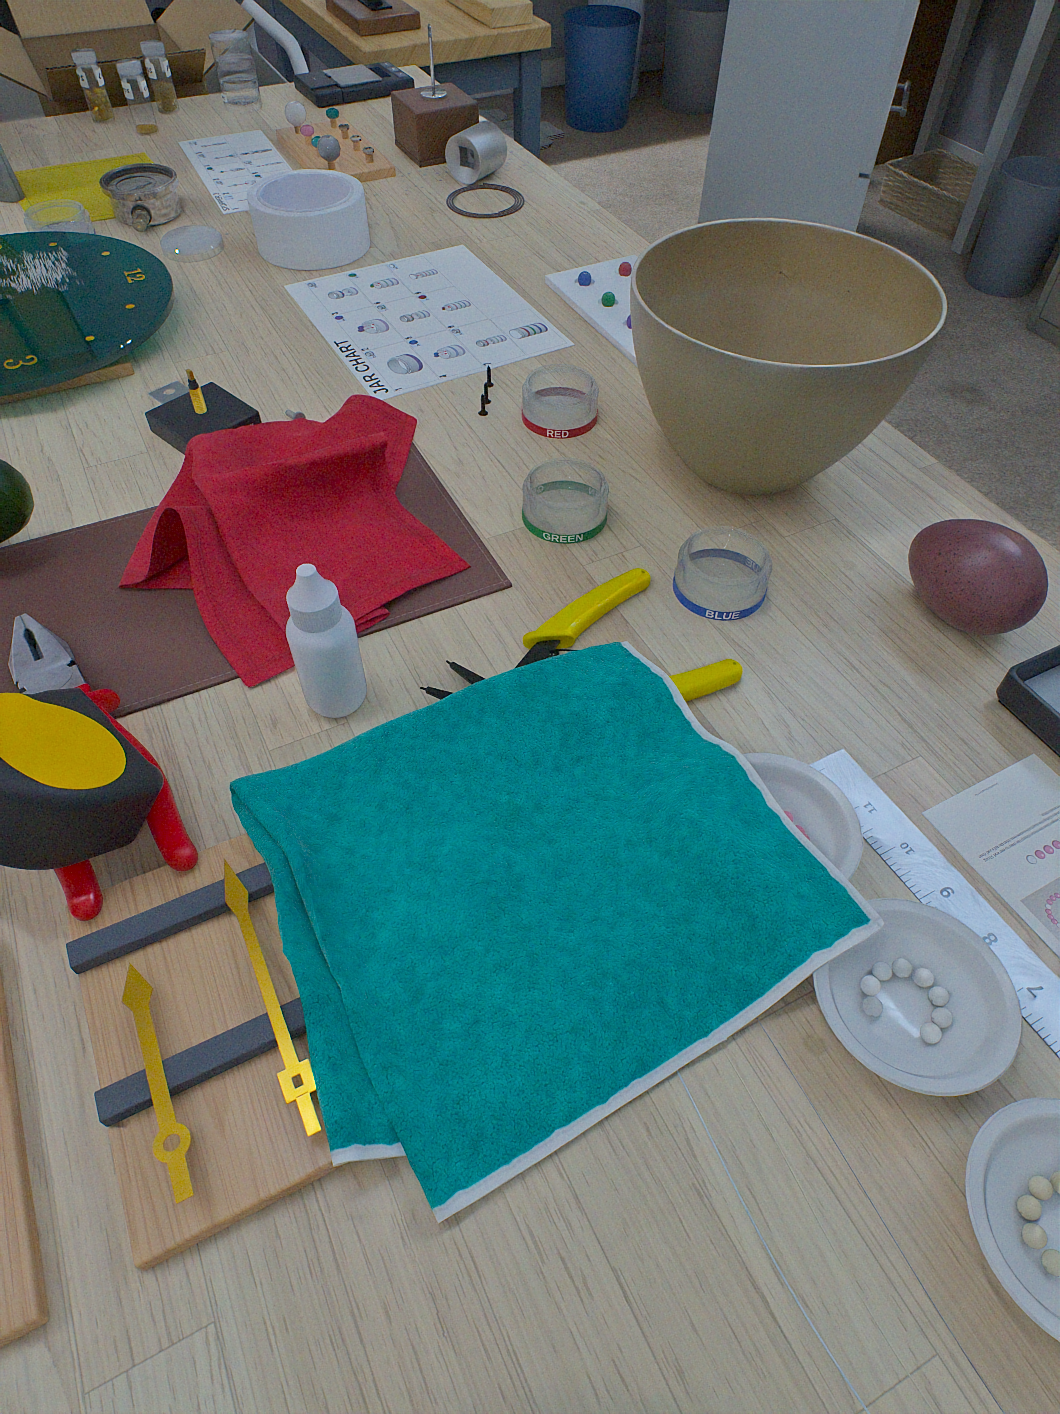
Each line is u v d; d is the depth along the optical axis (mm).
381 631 506
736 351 625
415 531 553
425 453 614
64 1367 293
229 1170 321
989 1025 354
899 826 426
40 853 356
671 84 3162
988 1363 296
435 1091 339
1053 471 1872
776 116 1861
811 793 422
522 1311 303
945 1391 291
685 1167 332
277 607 503
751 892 374
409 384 668
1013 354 2171
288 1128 330
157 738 456
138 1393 289
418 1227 319
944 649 501
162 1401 287
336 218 759
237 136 980
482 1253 314
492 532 562
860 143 1850
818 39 1747
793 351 618
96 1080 349
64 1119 340
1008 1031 345
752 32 1770
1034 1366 295
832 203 1946
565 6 3218
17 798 341
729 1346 298
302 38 1421
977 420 1990
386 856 404
